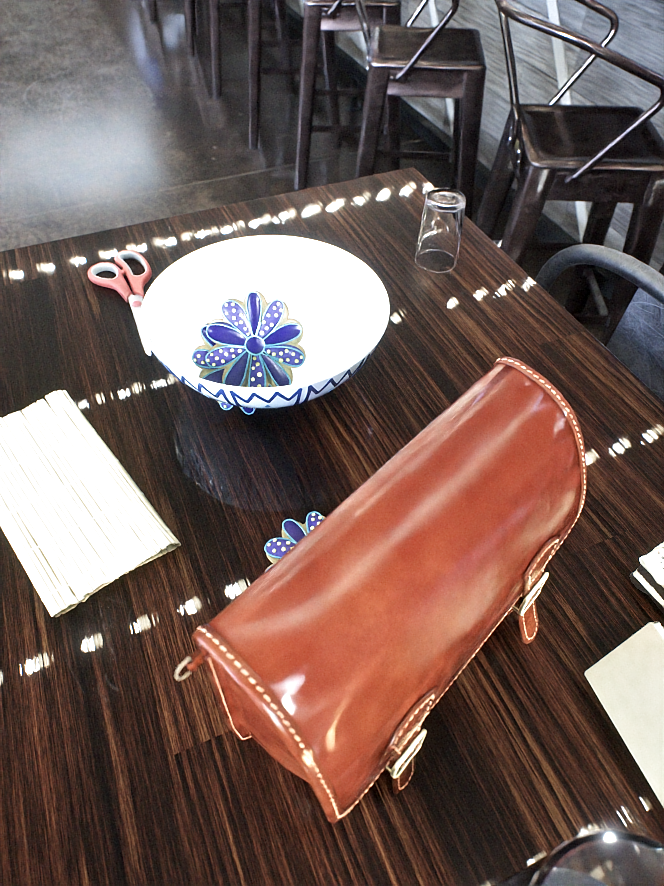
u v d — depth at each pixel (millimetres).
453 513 366
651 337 757
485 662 498
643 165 1399
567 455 425
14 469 608
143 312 628
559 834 423
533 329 764
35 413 656
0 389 690
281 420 664
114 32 4090
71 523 569
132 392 689
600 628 517
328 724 310
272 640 306
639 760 431
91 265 843
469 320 774
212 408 674
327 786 318
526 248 1546
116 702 476
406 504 360
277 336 615
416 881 405
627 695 440
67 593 522
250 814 429
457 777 445
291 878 406
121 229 901
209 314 717
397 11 2161
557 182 1427
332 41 2743
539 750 456
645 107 1917
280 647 305
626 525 582
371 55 1823
